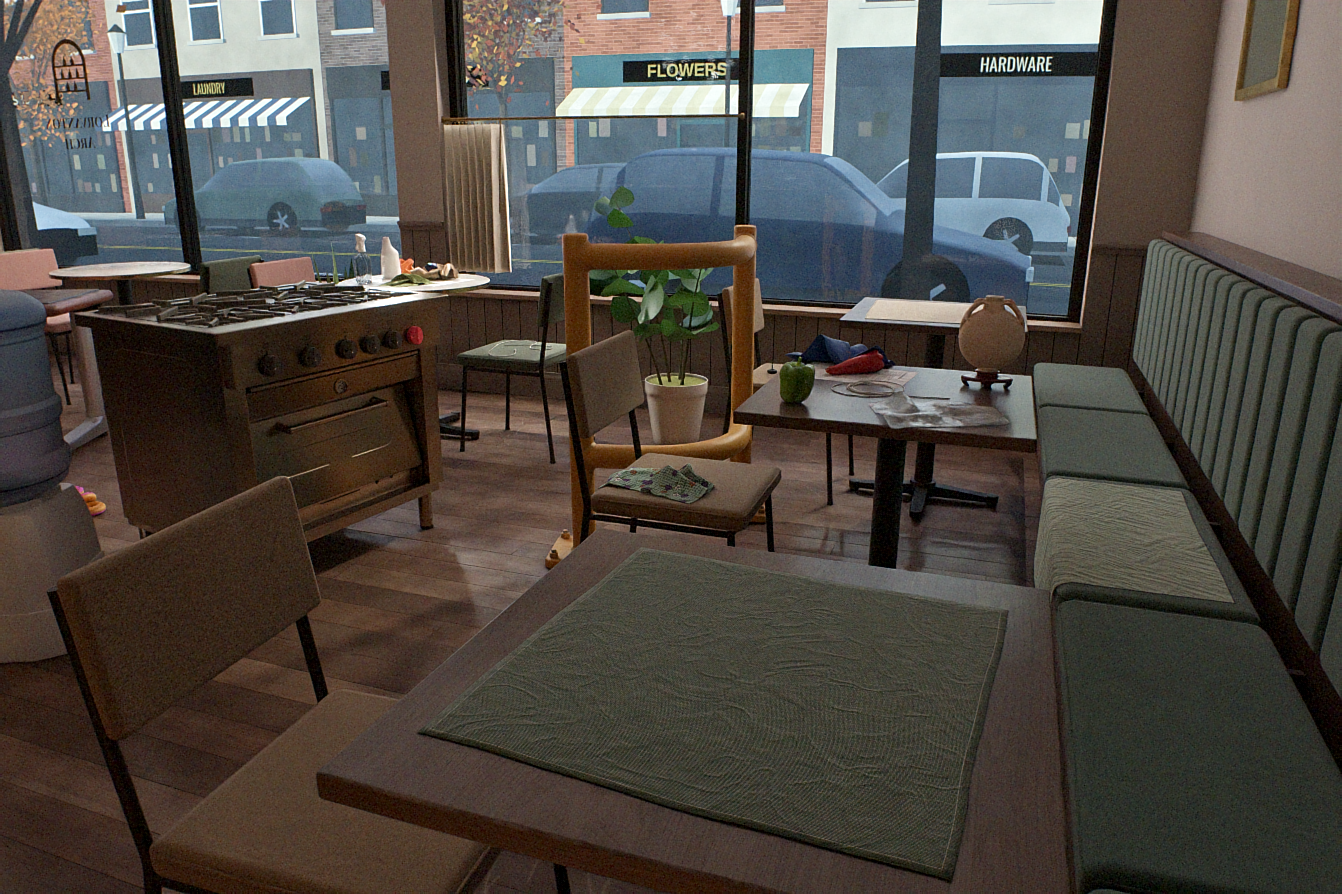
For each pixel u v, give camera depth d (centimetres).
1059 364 408.0
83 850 178.1
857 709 95.1
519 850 78.6
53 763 204.3
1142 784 128.8
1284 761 133.3
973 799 81.6
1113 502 239.0
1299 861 113.4
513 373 413.5
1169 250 338.9
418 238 536.1
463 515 355.4
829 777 84.4
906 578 125.9
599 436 459.6
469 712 94.1
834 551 324.9
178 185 597.9
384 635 264.4
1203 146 391.6
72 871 172.5
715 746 88.9
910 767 85.8
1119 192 411.6
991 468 415.1
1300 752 135.3
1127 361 430.2
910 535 339.1
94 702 111.8
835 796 81.8
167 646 118.7
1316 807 123.2
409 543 328.9
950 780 83.9
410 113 515.7
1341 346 157.4
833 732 91.2
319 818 121.2
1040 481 364.7
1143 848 116.3
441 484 389.6
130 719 112.5
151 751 209.8
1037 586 233.4
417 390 325.5
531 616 114.7
